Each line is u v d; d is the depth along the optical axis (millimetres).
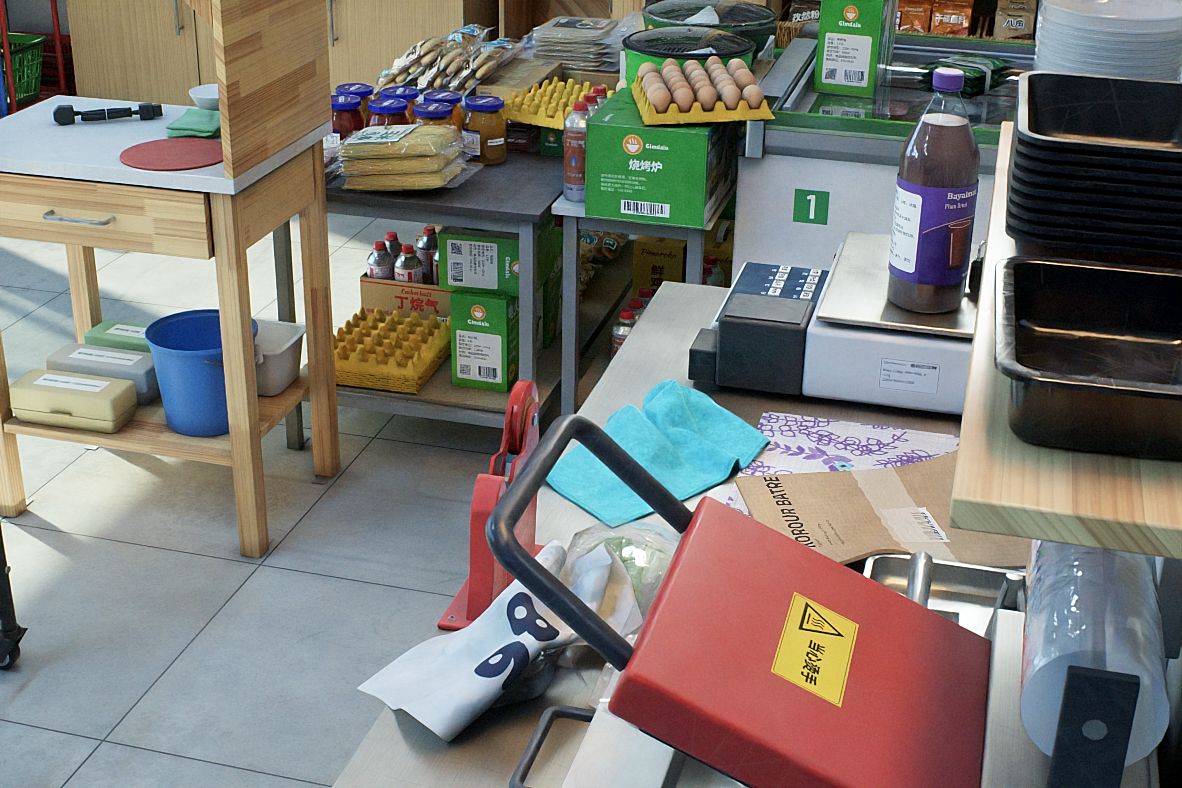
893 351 1854
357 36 5325
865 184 3178
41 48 6222
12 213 3015
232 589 3102
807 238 3255
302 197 3204
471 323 3531
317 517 3369
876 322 1851
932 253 1835
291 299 3512
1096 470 806
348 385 3597
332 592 3100
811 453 1793
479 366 3568
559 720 1335
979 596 1521
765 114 3119
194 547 3245
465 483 3520
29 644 2914
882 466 1767
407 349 3615
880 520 1646
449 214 3321
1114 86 1121
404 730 1318
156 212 2930
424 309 3847
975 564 1562
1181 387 792
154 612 3022
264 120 2951
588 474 1724
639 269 3948
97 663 2864
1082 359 926
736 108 3124
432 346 3648
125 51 5574
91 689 2791
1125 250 983
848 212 3211
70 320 4335
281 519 3358
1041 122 1132
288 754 2638
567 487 1704
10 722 2699
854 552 1562
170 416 3215
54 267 4708
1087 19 1699
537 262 3500
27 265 4719
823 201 3215
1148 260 988
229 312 2993
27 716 2716
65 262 4748
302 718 2729
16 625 2808
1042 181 979
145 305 4444
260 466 3157
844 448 1806
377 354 3586
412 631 2981
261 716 2732
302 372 3657
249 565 3185
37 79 5795
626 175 3175
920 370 1854
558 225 4529
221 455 3140
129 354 3375
